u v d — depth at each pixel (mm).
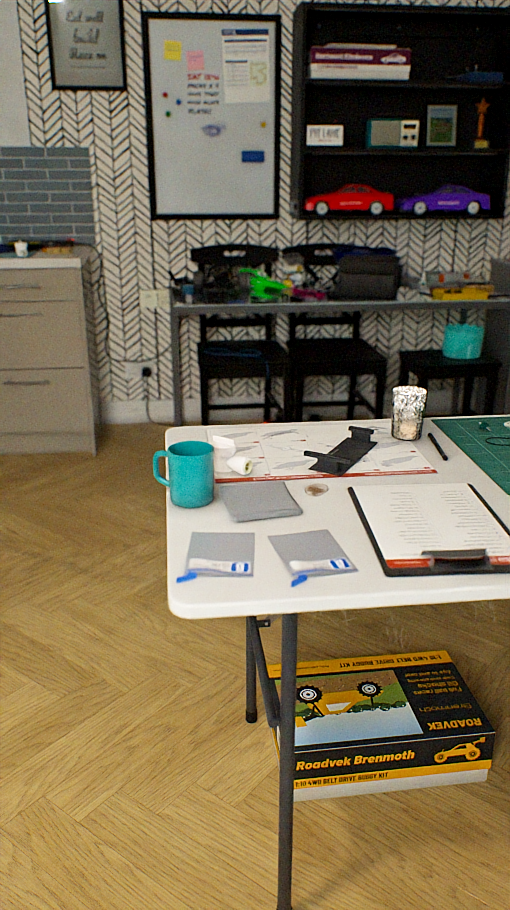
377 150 3435
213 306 3120
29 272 3241
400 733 1654
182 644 2191
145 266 3752
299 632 2249
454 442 1603
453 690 1789
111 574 2558
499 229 3901
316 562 1124
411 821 1609
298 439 1614
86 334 3380
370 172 3715
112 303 3797
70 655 2141
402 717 1702
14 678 2045
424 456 1533
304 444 1586
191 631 2251
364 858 1523
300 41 3271
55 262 3218
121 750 1798
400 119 3478
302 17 3204
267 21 3413
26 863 1510
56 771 1736
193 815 1621
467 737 1653
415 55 3550
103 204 3625
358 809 1638
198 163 3599
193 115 3521
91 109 3472
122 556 2673
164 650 2164
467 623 2295
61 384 3432
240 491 1337
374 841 1561
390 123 3475
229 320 3785
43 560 2645
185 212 3671
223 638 2219
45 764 1756
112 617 2318
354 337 3871
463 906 1426
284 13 3428
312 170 3679
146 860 1517
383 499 1331
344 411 4143
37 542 2768
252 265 3726
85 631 2249
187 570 1093
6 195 3556
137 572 2571
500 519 1259
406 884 1469
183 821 1607
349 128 3630
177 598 1035
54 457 3553
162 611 2350
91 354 3563
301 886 1464
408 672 1851
